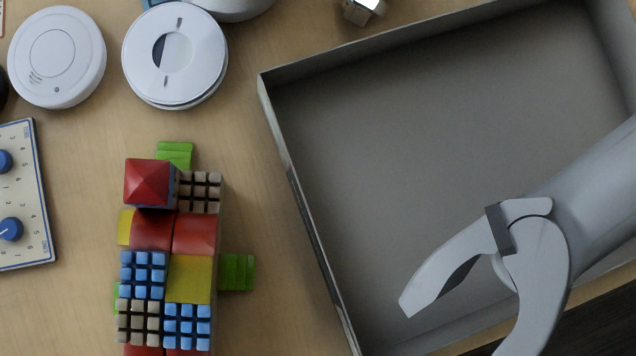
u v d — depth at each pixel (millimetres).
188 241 550
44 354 660
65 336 665
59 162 677
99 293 672
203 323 509
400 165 713
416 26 651
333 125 708
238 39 707
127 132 688
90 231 676
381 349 696
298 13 716
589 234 411
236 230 692
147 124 690
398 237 707
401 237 707
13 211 653
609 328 1508
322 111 708
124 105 689
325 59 660
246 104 703
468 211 717
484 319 658
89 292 671
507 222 422
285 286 693
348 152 708
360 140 710
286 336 690
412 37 698
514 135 729
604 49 749
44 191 664
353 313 696
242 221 694
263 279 692
